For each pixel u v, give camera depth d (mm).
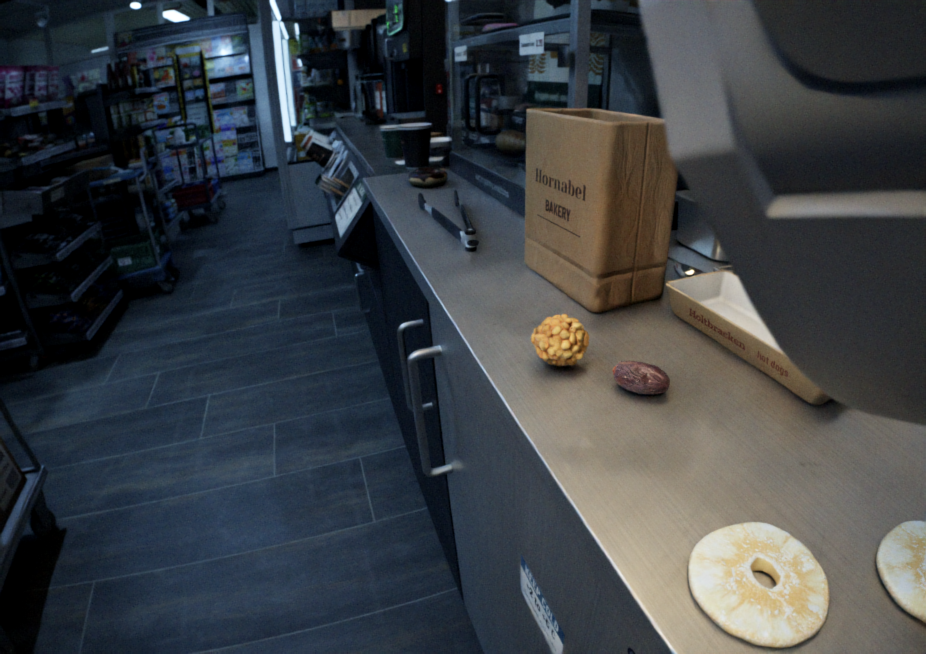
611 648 307
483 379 417
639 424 351
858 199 66
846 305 81
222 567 1201
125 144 2971
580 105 598
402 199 917
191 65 4437
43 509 1164
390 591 1192
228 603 1106
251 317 2529
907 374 84
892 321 76
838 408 362
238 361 2141
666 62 72
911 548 230
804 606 209
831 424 345
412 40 1569
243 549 1264
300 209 3310
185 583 1137
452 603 1170
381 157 1376
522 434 347
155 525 1295
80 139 2835
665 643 208
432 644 1067
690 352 438
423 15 1539
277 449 1645
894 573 218
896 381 88
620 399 377
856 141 58
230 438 1680
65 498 1327
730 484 297
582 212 475
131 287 2939
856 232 67
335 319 2509
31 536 1161
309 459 1611
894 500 273
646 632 224
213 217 4184
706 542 250
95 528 1244
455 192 860
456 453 699
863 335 84
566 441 335
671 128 77
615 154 422
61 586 1039
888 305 74
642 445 331
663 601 227
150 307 2654
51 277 1904
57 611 968
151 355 2170
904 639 190
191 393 1910
